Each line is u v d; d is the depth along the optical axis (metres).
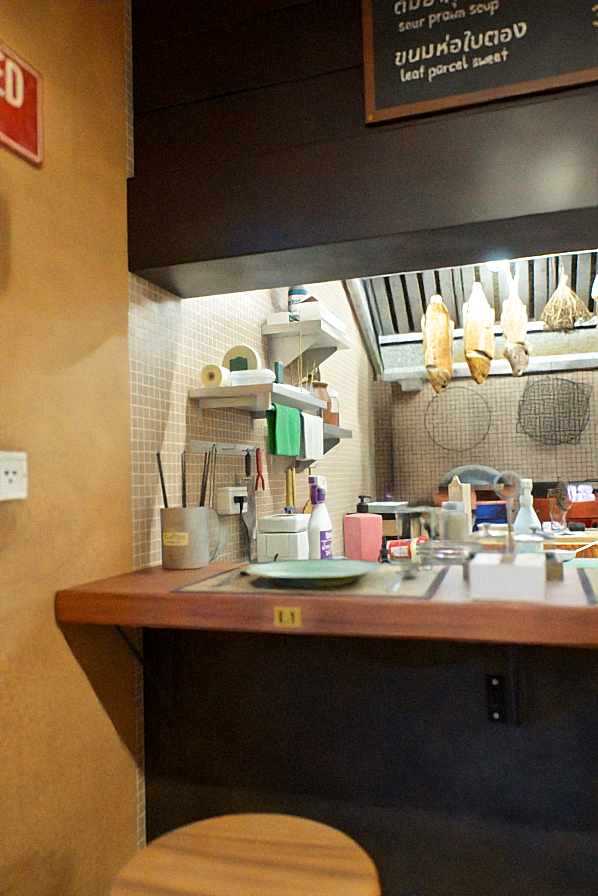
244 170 1.368
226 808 1.364
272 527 1.892
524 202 1.199
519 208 1.201
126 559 1.397
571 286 3.389
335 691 1.303
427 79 1.273
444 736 1.238
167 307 1.605
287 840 0.911
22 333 1.130
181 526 1.410
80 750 1.230
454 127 1.241
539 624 0.933
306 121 1.363
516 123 1.208
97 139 1.359
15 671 1.083
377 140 1.285
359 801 1.282
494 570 0.985
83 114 1.317
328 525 1.656
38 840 1.117
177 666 1.409
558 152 1.184
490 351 3.263
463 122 1.236
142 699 1.433
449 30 1.263
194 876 0.835
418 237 1.286
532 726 1.192
